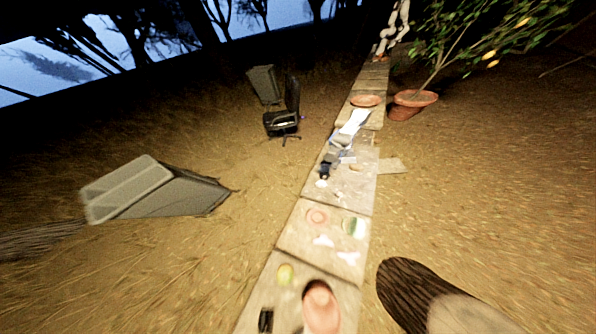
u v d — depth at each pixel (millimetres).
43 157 2661
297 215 687
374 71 1879
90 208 737
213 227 1312
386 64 1985
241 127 2483
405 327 668
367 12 4249
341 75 3698
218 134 2351
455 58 1210
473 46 1185
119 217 739
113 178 945
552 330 709
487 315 545
